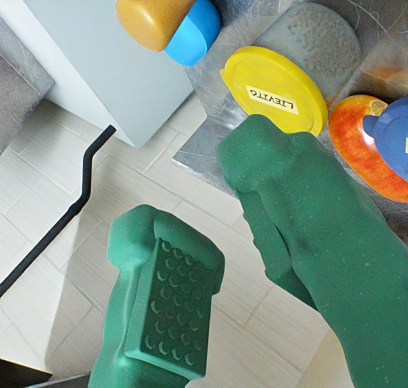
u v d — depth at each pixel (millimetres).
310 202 81
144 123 682
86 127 844
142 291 102
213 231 611
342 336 63
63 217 679
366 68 389
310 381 462
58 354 588
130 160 750
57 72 632
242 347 508
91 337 585
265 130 92
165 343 97
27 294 664
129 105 645
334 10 360
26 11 498
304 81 330
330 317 66
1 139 661
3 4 536
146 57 632
